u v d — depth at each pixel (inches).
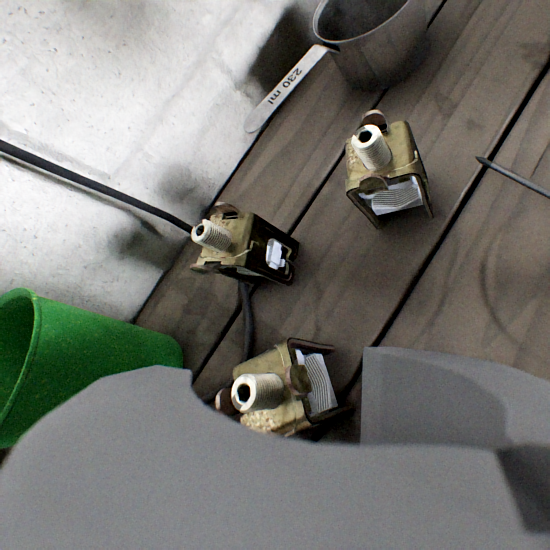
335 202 8.86
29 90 6.93
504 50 8.14
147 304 11.02
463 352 6.08
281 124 11.25
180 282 10.63
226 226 7.29
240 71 10.21
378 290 7.34
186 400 2.05
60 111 7.44
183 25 8.51
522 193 6.65
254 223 7.17
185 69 9.01
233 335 8.79
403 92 9.19
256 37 10.11
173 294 10.58
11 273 8.09
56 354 6.09
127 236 9.83
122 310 10.76
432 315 6.60
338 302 7.70
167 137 9.45
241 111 10.85
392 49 8.34
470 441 2.48
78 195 8.42
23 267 8.22
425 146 8.18
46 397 5.91
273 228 7.80
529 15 8.18
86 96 7.67
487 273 6.40
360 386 6.73
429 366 3.06
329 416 5.38
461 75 8.48
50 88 7.16
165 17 8.14
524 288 6.00
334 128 9.95
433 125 8.30
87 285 9.58
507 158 7.07
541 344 5.57
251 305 8.88
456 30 9.14
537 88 7.37
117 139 8.53
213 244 6.76
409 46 8.51
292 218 9.37
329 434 6.66
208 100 9.86
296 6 10.64
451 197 7.35
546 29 7.81
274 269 7.76
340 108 10.16
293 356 5.43
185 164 10.21
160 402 2.04
